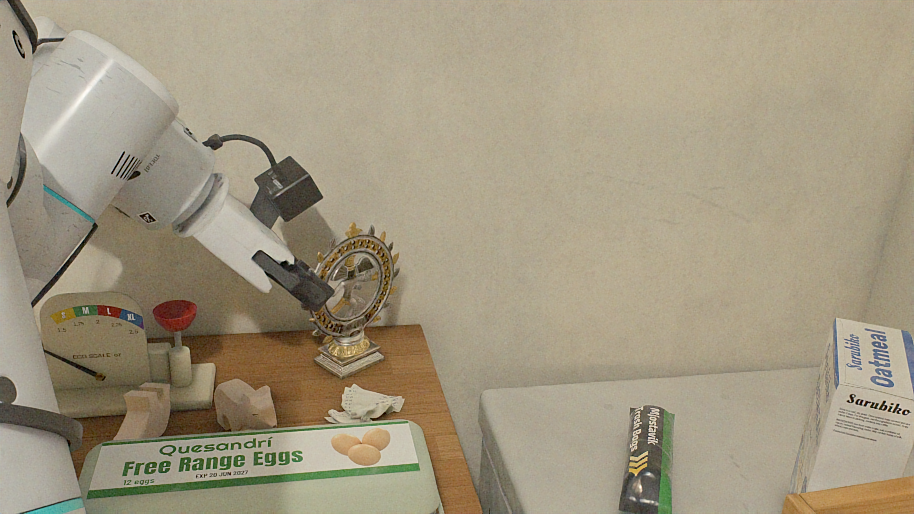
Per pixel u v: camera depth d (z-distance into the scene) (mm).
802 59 1051
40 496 230
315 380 966
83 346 889
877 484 592
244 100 944
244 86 938
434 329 1112
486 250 1078
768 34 1029
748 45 1030
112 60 632
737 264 1160
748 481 937
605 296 1141
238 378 963
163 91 657
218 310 1043
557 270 1110
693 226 1121
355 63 950
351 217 1025
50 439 243
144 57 906
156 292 1018
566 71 1000
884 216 1173
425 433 884
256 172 980
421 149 1006
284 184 842
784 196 1129
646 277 1141
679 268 1145
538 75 996
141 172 749
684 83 1035
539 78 998
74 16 876
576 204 1075
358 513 707
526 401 1061
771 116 1076
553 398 1070
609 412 1047
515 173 1042
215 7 898
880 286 1205
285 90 948
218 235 806
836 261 1189
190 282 1021
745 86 1052
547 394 1078
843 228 1168
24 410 231
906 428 713
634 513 880
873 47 1063
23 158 522
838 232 1169
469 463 1215
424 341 1058
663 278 1146
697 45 1018
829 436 741
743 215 1129
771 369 1248
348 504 703
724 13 1008
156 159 753
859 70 1073
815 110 1084
